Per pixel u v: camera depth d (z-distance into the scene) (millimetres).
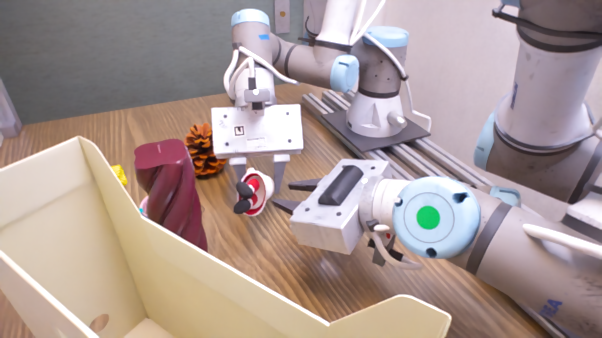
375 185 411
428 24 1100
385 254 417
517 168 422
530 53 312
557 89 323
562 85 318
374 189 408
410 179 664
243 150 564
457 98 1058
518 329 454
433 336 188
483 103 977
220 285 296
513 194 338
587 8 249
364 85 753
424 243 269
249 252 554
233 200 656
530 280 242
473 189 289
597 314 220
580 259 228
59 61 989
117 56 1039
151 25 1032
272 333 289
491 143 436
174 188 435
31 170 289
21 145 803
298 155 784
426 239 269
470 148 1053
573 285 228
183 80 1150
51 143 812
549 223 256
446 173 721
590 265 224
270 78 579
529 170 414
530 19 284
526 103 356
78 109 1072
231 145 562
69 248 340
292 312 253
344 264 537
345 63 585
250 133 567
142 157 429
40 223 310
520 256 246
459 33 1000
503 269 253
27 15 909
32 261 314
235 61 560
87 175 331
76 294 362
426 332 189
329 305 479
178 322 405
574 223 238
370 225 402
